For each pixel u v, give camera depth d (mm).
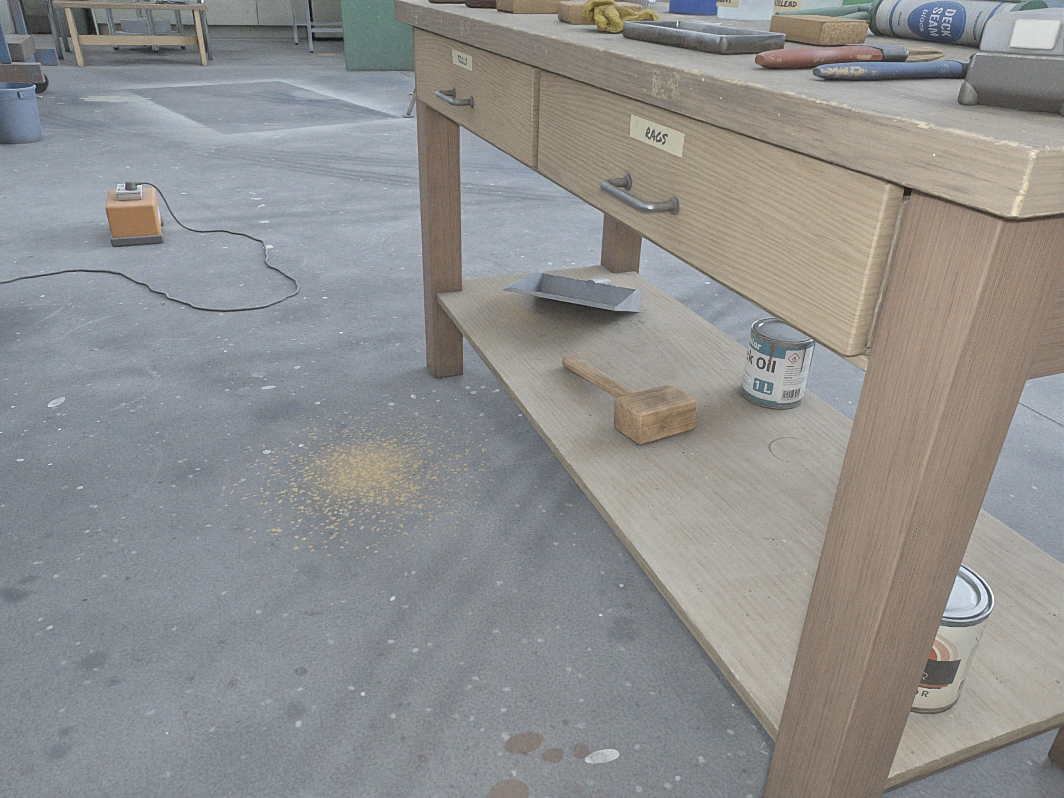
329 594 1305
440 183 1761
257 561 1371
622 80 840
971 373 553
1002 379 569
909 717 852
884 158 536
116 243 2763
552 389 1472
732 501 1180
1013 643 950
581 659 1198
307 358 2057
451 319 1785
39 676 1150
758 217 688
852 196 585
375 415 1813
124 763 1032
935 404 565
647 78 794
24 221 2983
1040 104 540
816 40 944
